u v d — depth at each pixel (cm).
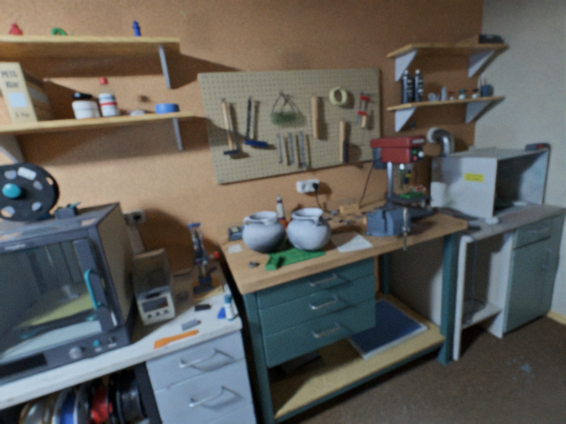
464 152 185.7
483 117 205.8
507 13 180.1
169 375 98.8
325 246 125.8
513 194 191.6
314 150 165.3
